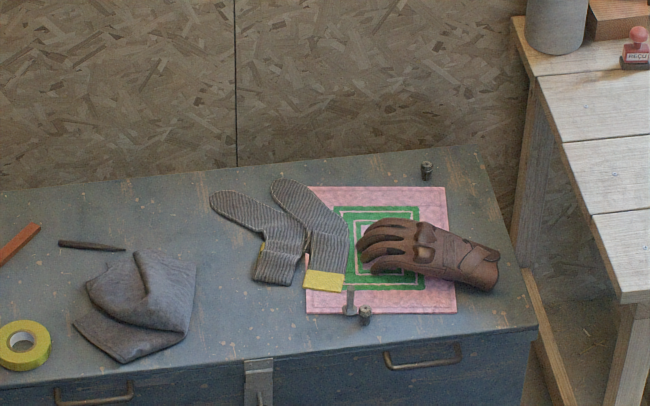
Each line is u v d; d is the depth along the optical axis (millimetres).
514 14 2886
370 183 2832
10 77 2798
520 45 2833
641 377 2608
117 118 2900
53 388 2530
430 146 3069
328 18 2826
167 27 2782
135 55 2811
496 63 2957
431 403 2716
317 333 2594
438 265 2628
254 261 2699
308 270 2675
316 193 2806
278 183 2820
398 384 2668
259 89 2909
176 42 2807
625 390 2624
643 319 2510
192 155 2988
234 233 2743
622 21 2816
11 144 2899
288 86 2915
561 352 3337
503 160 3124
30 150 2916
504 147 3102
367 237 2680
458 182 2838
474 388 2708
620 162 2623
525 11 2885
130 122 2911
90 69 2816
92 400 2514
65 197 2795
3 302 2625
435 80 2961
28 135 2892
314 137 3007
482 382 2701
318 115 2972
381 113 2994
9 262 2687
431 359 2639
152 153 2969
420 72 2942
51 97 2843
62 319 2603
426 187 2822
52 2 2707
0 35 2734
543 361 3099
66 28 2748
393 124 3017
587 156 2631
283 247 2707
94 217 2763
